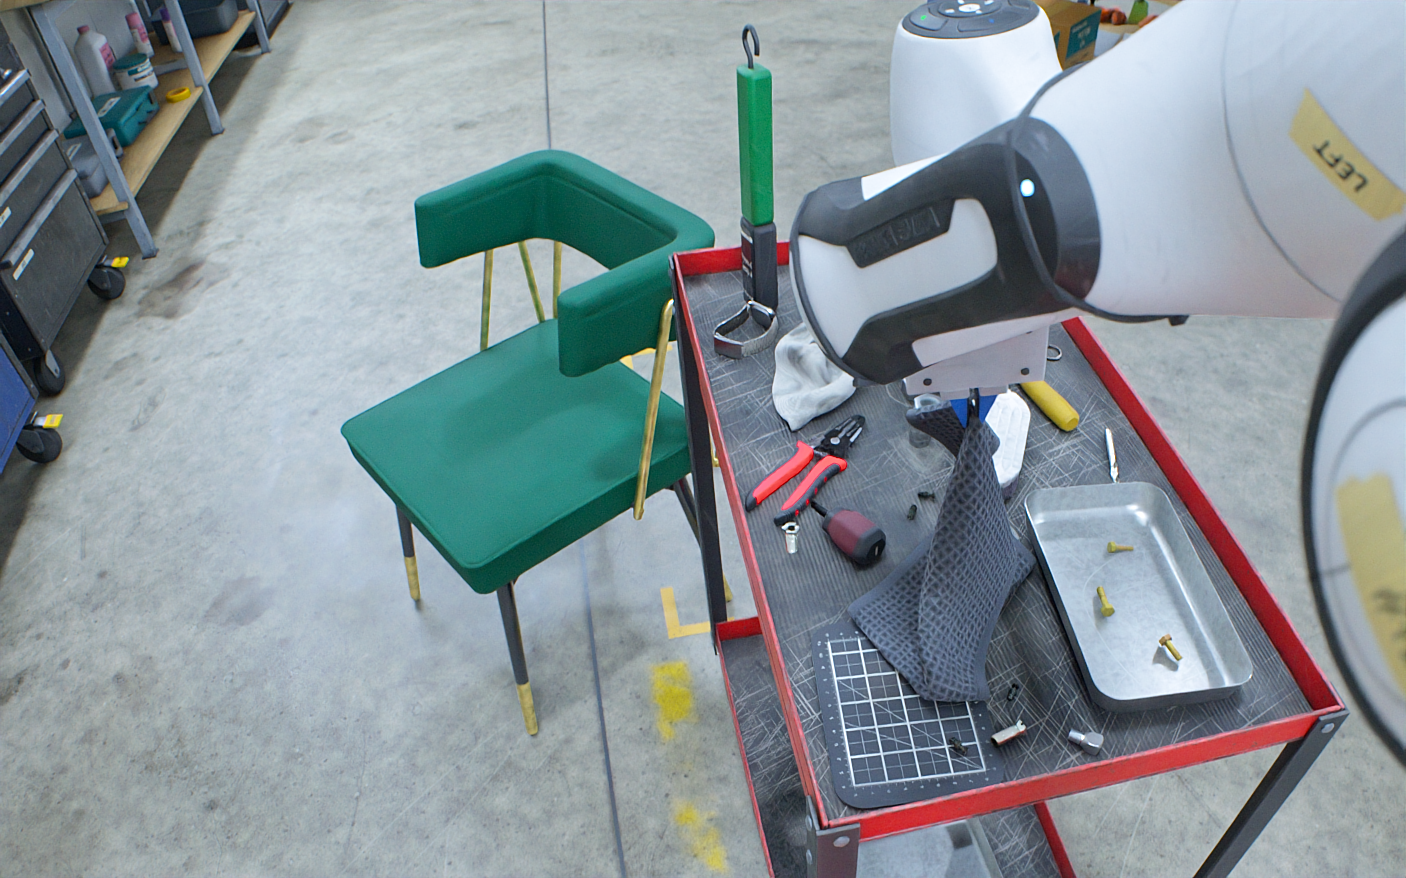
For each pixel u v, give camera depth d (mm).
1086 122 256
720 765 1755
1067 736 781
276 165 3246
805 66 3819
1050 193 265
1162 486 968
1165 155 240
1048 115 265
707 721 1810
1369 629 130
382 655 1867
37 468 2187
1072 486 960
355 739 1746
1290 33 185
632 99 3557
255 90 3774
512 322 2568
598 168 1495
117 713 1747
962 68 426
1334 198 196
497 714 1797
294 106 3620
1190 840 1703
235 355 2478
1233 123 213
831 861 726
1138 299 283
